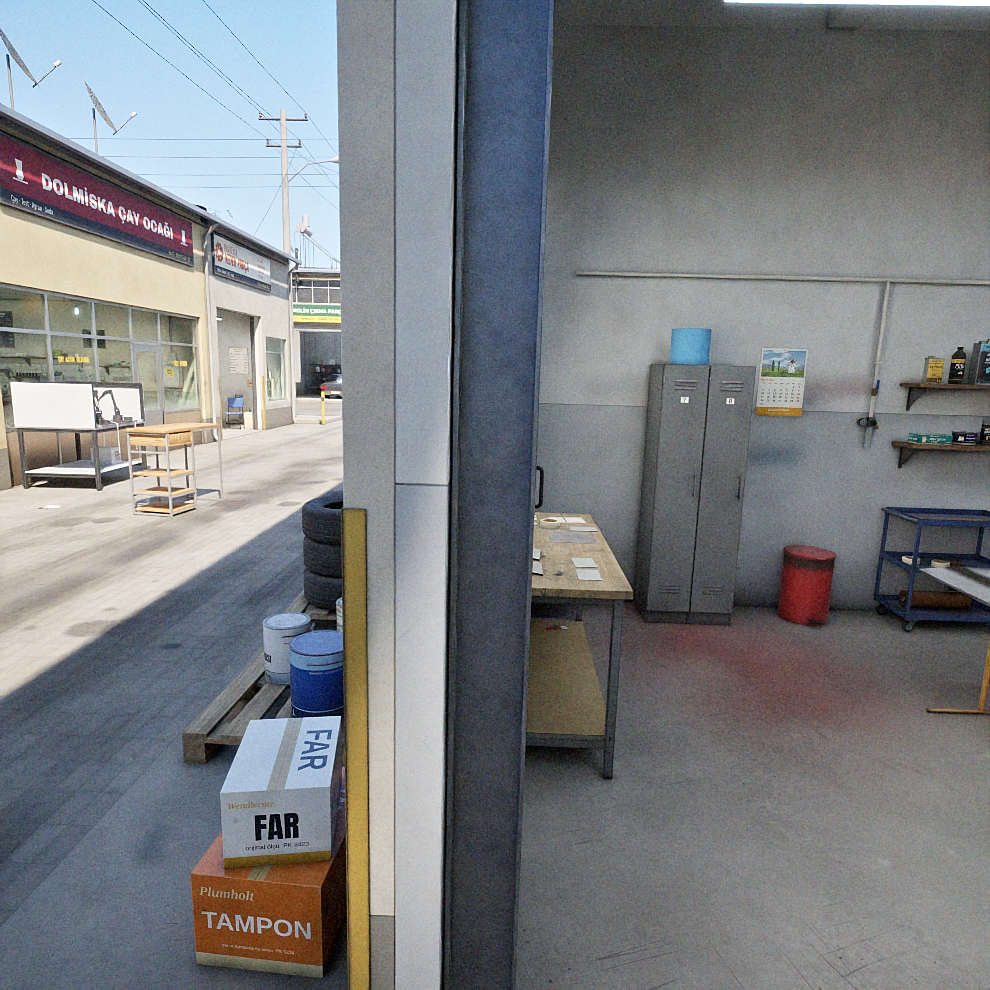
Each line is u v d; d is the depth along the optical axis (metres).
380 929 1.449
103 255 10.800
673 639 4.431
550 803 2.704
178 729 3.176
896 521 4.970
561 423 4.914
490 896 1.526
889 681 3.896
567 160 4.583
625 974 1.940
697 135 4.529
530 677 3.420
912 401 4.759
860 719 3.446
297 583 5.368
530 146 1.232
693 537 4.571
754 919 2.151
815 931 2.111
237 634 4.317
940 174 4.527
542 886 2.265
